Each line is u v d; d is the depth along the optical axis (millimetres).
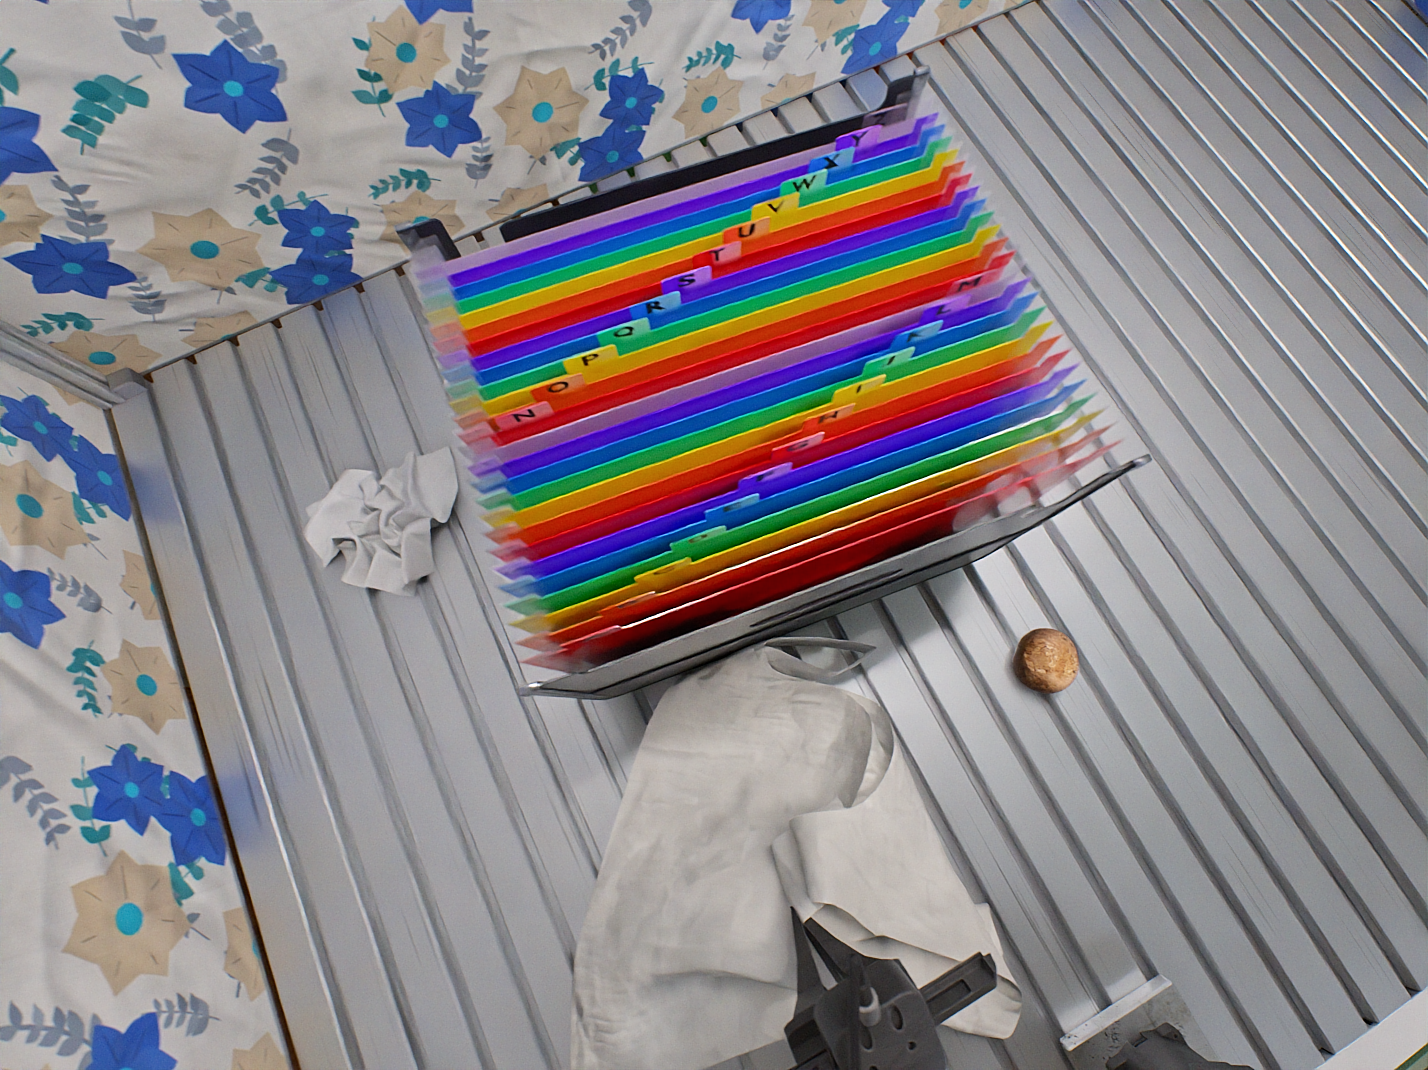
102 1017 364
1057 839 504
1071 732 527
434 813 509
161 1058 384
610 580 354
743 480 341
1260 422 594
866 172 419
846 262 401
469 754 520
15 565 442
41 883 367
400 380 618
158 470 582
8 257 467
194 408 597
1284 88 701
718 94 638
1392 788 523
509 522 358
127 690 481
